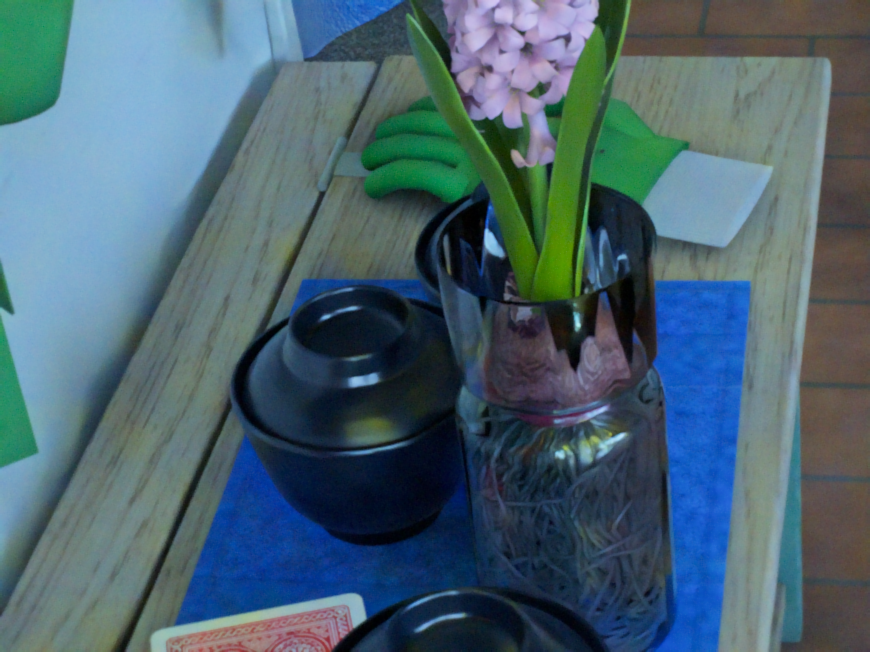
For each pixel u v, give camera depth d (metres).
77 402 1.093
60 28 0.707
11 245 1.011
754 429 1.004
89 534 0.995
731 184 1.152
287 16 1.385
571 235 0.791
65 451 1.079
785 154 1.195
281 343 0.942
